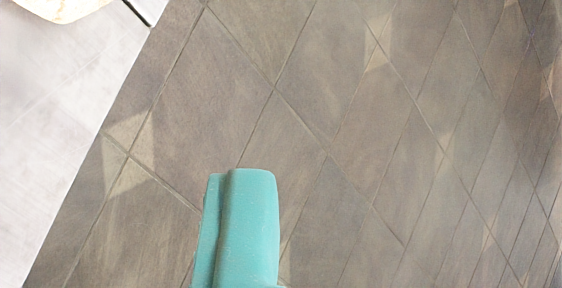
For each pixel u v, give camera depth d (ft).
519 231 11.338
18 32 1.063
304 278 7.132
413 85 7.871
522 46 9.872
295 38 6.205
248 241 0.490
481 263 10.442
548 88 10.981
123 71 1.234
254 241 0.491
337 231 7.387
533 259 12.151
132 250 5.351
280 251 6.739
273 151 6.332
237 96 5.829
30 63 1.092
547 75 10.816
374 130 7.483
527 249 11.809
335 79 6.776
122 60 1.227
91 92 1.193
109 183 5.042
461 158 9.169
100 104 1.214
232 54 5.673
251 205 0.515
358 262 7.836
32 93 1.108
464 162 9.261
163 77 5.195
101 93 1.210
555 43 10.795
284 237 6.736
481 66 9.038
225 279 0.459
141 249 5.417
